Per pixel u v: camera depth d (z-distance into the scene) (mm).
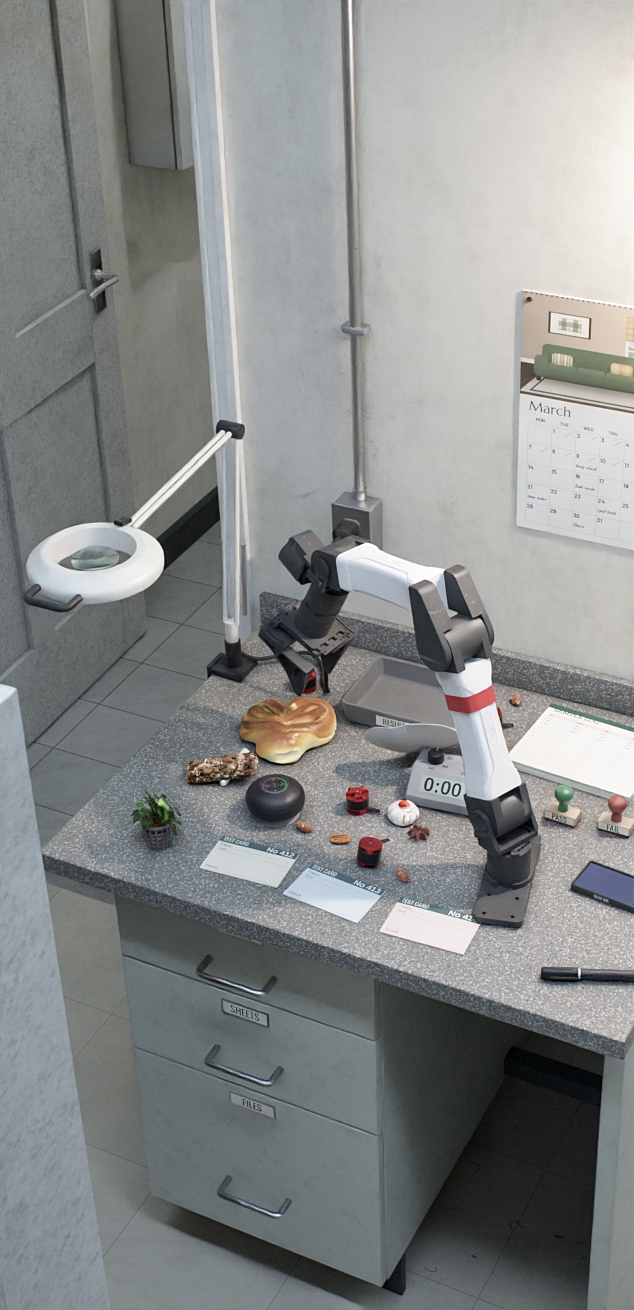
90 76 4107
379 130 2746
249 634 3363
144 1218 3309
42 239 4103
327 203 2849
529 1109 3485
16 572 4303
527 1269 3186
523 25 2562
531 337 2800
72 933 3942
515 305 2788
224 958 2804
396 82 2694
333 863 2771
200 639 4872
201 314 5060
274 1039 2847
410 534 3097
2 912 1142
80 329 4295
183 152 4498
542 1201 3305
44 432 4280
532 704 3089
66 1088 1266
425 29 2632
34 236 4073
